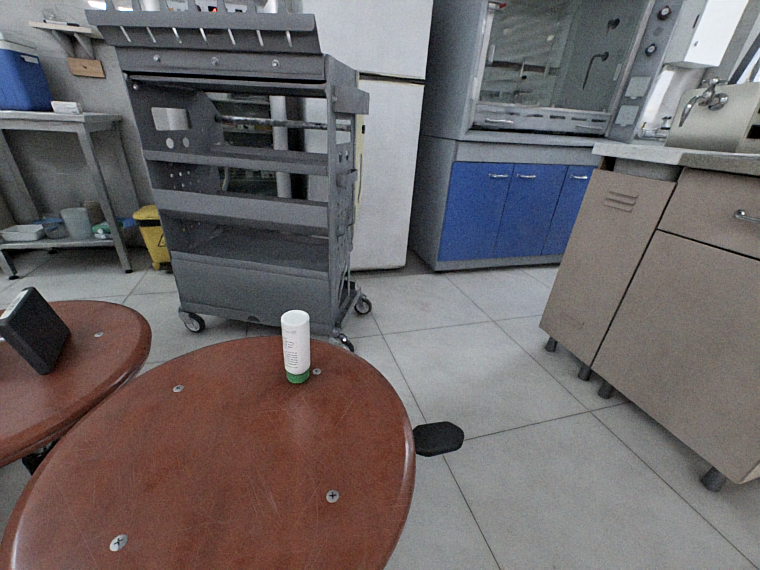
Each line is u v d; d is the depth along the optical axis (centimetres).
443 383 124.8
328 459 32.7
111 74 182.7
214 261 123.3
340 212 118.4
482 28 152.1
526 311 177.9
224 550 25.4
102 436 33.3
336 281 126.2
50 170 194.8
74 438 32.8
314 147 162.6
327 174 100.3
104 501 28.0
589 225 117.4
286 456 32.7
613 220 108.8
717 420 86.3
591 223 116.6
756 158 84.4
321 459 32.6
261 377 42.2
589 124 199.6
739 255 79.5
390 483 30.7
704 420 89.0
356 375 43.4
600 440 105.8
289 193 181.9
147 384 39.8
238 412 37.1
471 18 152.9
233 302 130.5
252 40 84.3
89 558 24.4
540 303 187.0
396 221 193.5
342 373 43.6
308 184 175.1
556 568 74.1
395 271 214.9
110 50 178.2
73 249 216.1
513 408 115.7
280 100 160.4
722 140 99.6
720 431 85.9
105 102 187.5
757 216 76.0
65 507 27.3
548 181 201.8
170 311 157.6
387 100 161.8
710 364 86.8
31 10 163.7
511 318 170.4
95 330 52.0
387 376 126.4
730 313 82.0
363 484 30.5
